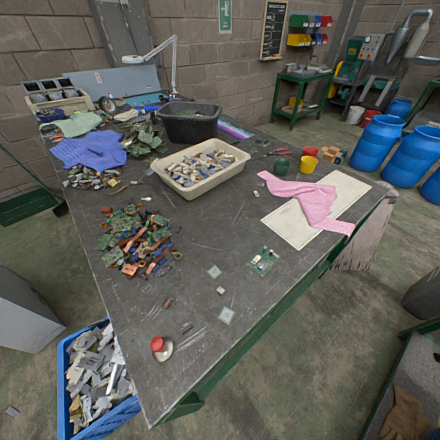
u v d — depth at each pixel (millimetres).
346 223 754
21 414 995
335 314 1357
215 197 857
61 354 878
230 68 2685
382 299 1435
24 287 1284
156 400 402
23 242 1738
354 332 1280
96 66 1823
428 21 2821
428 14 2792
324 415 1010
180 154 960
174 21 2004
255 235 711
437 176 2107
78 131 1265
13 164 1838
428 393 947
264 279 592
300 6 2833
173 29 2037
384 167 2516
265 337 1252
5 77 1530
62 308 1355
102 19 1554
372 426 867
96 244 672
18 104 1651
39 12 1461
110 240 667
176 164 888
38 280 1494
